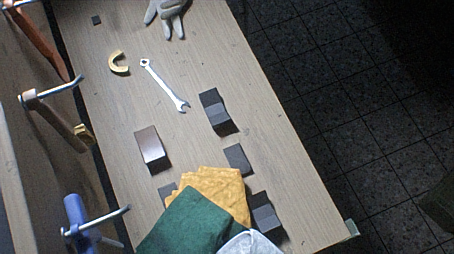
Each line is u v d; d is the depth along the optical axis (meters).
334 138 2.178
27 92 0.427
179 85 0.928
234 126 0.890
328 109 2.241
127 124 0.893
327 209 0.821
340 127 2.201
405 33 2.422
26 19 0.520
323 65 2.345
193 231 0.750
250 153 0.866
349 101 2.258
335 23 2.452
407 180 2.090
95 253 0.399
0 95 0.377
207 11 1.005
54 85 0.610
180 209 0.773
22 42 0.530
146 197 0.833
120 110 0.906
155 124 0.893
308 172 0.850
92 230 0.420
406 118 2.218
